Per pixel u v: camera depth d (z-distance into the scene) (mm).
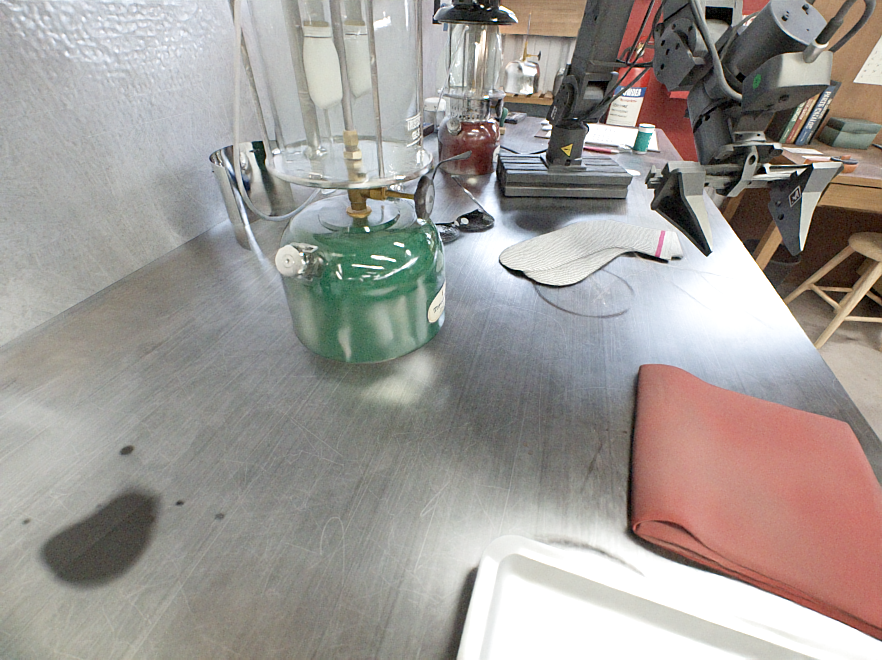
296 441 288
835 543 237
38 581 214
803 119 1674
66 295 399
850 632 209
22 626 198
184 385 326
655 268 509
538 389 337
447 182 738
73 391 317
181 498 252
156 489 256
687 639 199
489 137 743
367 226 320
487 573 205
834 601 213
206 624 201
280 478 265
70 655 190
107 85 399
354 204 334
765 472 276
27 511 242
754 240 2037
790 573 223
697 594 220
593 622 205
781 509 254
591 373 354
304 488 260
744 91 345
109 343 362
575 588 211
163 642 195
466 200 670
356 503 253
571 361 365
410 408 315
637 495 252
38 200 363
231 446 283
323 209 343
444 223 583
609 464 282
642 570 229
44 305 383
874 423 1477
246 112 579
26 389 317
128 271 455
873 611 210
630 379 350
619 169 702
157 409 306
